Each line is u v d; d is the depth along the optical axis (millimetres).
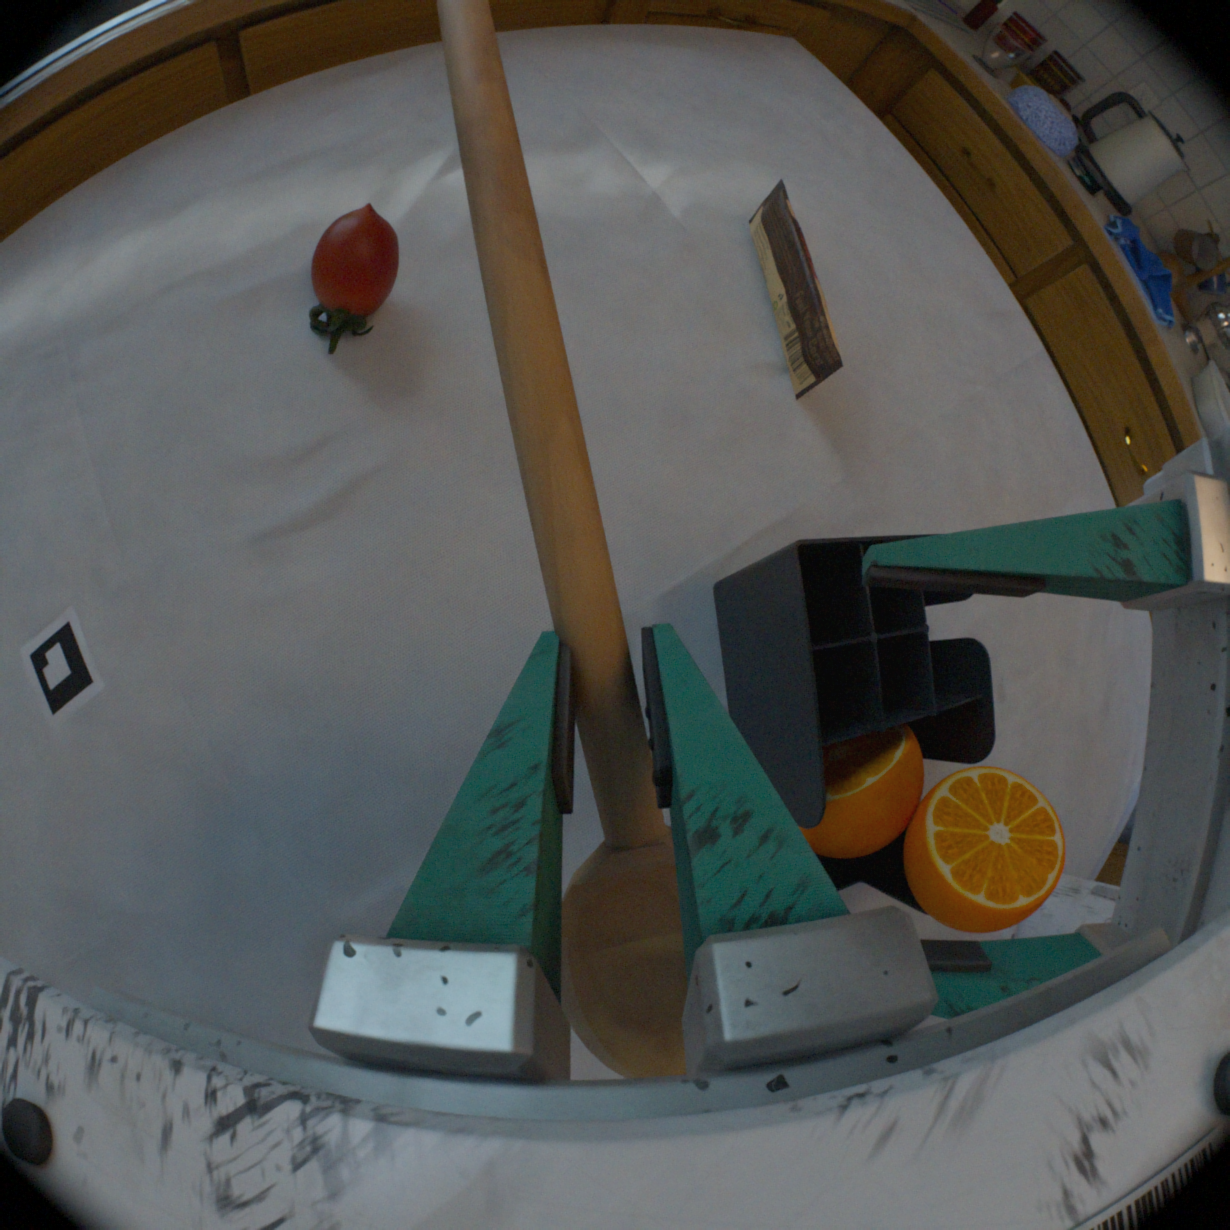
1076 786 475
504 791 65
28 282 231
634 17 461
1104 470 776
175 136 272
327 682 292
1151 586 66
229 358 287
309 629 292
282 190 301
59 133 210
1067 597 489
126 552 260
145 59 218
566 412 92
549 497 92
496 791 65
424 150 335
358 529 305
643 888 103
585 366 353
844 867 369
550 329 91
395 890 290
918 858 253
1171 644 79
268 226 297
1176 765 68
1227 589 55
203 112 321
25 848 214
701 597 360
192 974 243
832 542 267
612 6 435
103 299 257
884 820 268
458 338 331
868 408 421
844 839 275
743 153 424
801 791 271
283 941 266
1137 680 540
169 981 237
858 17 533
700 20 498
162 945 240
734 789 63
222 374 285
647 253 377
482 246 90
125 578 259
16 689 226
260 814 272
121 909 234
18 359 232
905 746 282
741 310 395
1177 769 67
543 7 403
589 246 364
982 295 508
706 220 398
